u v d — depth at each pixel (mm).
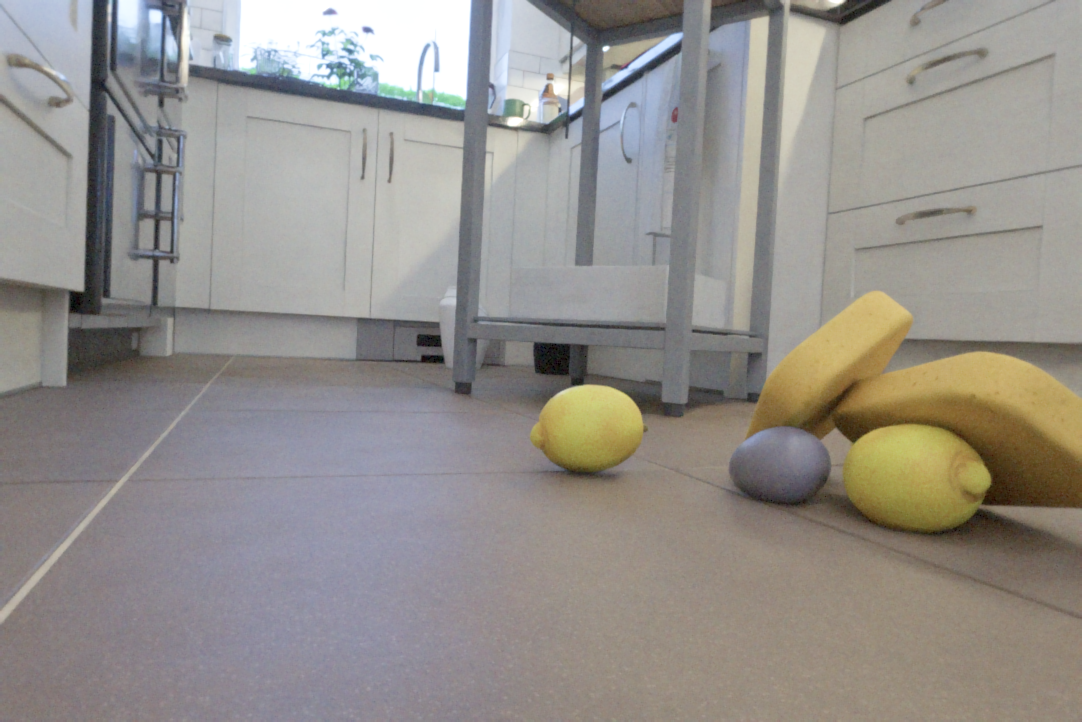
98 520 413
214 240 2329
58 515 419
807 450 532
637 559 392
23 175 877
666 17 1645
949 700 249
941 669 274
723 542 435
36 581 320
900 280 1503
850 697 248
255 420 868
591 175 1747
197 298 2319
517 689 241
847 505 558
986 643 301
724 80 1682
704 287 1409
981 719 237
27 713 212
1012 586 379
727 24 1678
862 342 538
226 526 414
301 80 2608
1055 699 254
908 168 1485
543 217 2732
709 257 1713
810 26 1654
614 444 603
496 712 226
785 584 363
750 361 1537
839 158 1666
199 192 2306
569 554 395
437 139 2572
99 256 1198
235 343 2413
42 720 208
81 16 1081
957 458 461
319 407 1038
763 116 1521
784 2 1497
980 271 1335
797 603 337
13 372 1003
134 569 336
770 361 1662
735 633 298
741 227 1614
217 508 453
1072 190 1180
